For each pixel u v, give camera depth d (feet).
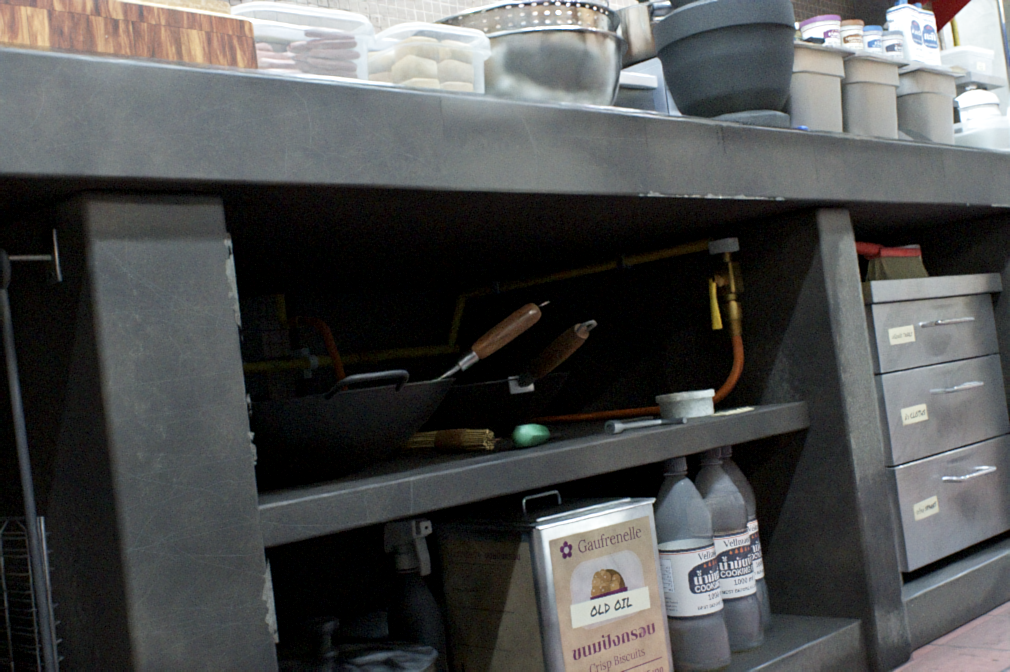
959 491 6.731
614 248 6.455
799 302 5.756
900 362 6.433
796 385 5.796
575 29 4.587
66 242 3.189
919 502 6.397
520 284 6.989
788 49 5.576
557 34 4.553
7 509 3.590
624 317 6.544
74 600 3.293
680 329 6.276
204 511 3.242
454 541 4.799
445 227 4.757
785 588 5.913
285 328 6.646
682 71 5.599
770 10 5.479
